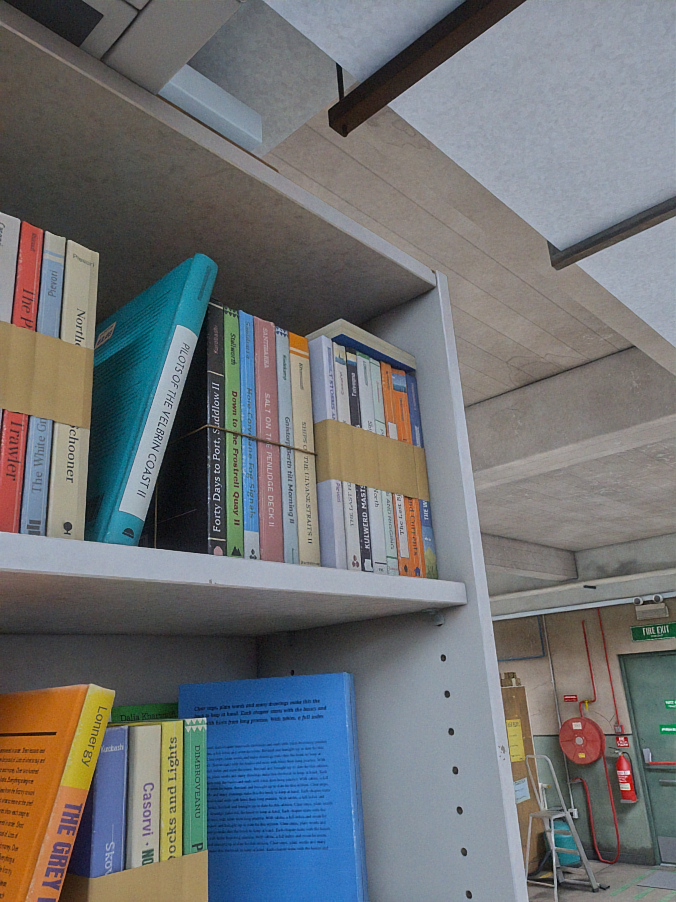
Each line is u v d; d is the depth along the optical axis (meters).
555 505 6.203
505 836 0.530
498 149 1.060
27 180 0.510
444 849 0.562
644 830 7.437
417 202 2.203
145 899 0.367
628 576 7.838
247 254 0.613
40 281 0.410
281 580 0.445
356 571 0.500
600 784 7.828
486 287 2.703
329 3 0.818
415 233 2.353
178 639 0.692
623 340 3.211
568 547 8.263
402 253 0.651
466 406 3.851
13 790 0.367
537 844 7.559
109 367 0.519
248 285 0.659
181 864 0.386
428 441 0.653
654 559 7.902
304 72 1.015
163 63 0.446
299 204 0.555
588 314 2.958
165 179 0.519
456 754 0.571
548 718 8.374
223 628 0.651
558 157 1.085
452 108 0.979
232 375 0.511
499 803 0.538
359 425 0.589
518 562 7.511
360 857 0.526
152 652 0.668
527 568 7.619
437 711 0.591
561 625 8.488
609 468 5.198
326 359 0.580
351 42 0.869
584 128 1.031
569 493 5.829
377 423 0.608
